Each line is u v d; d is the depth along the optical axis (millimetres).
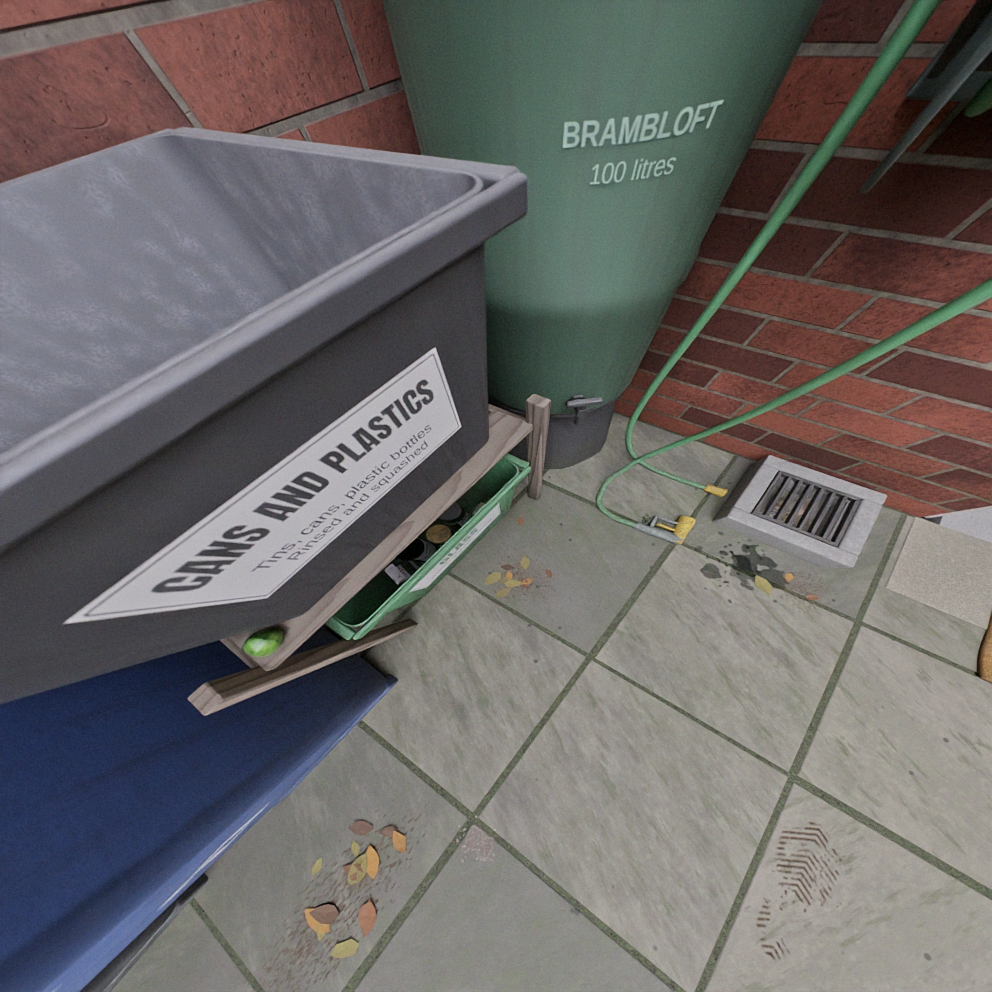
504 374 568
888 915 508
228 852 597
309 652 416
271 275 357
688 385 785
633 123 237
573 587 780
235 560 209
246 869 584
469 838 583
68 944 184
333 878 571
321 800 623
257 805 343
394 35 250
